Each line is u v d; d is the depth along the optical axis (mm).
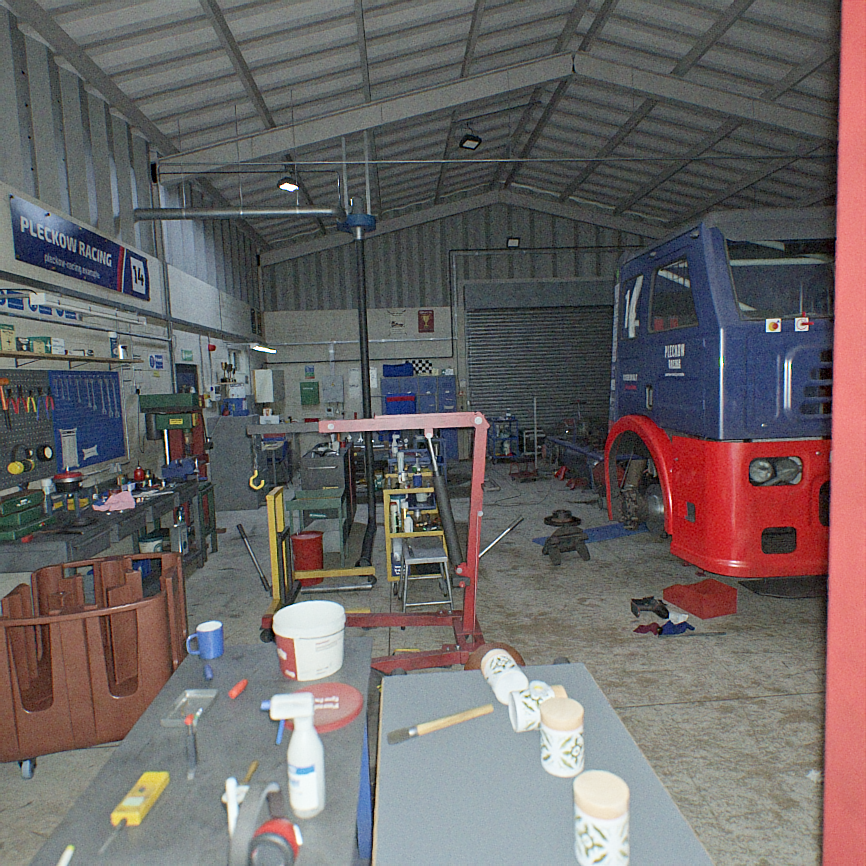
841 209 872
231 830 1102
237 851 922
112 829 1179
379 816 1291
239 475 8317
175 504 5273
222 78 5944
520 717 1538
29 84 4653
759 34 6420
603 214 12341
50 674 3047
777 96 7116
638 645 3827
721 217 3993
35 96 4690
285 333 12196
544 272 12539
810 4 5857
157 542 5541
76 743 2702
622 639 3920
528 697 1568
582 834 1138
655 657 3659
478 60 7065
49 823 2443
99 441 5211
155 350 6573
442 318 12397
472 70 7220
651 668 3527
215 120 6658
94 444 5123
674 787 2519
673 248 4436
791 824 2293
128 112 5718
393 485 5132
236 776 1324
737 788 2499
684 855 1158
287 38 5609
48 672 3070
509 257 12446
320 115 7240
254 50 5640
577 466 7498
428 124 8500
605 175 10883
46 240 4547
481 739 1550
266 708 1183
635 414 5065
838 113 7537
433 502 6041
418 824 1264
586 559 5557
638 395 5053
